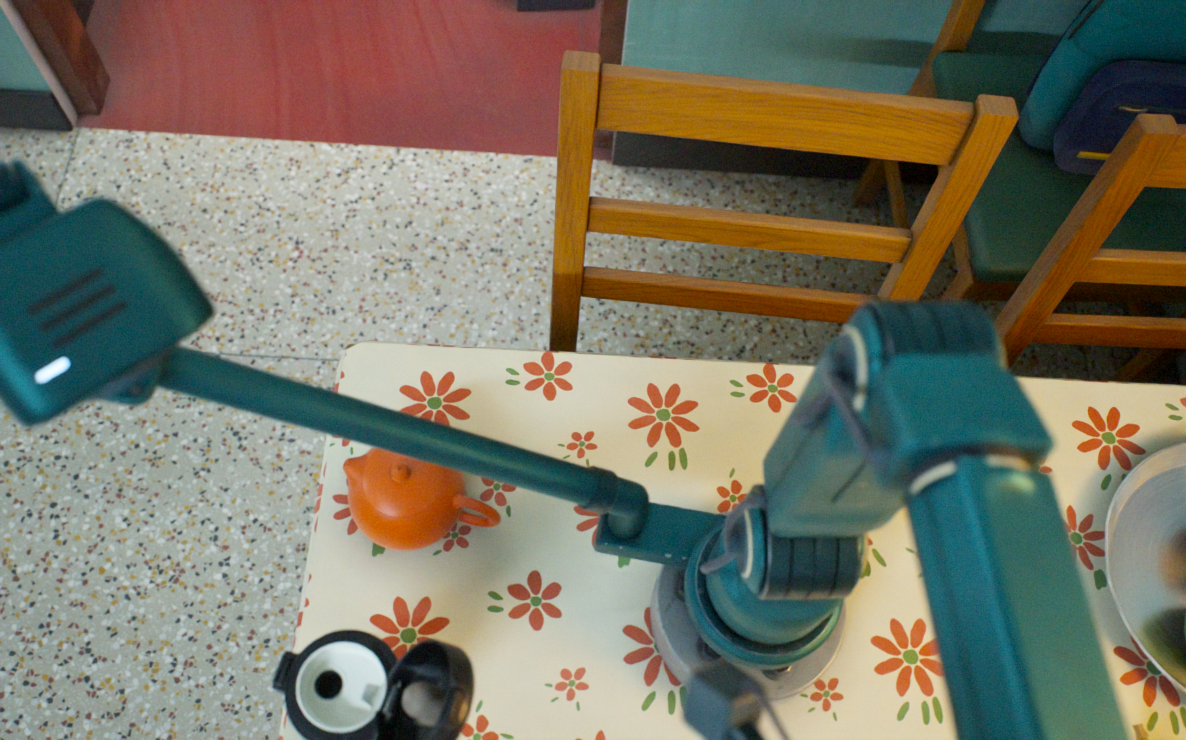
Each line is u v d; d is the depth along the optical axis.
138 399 0.544
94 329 0.424
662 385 0.927
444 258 1.857
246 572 1.590
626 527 0.745
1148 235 1.395
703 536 0.764
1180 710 0.829
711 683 0.404
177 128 1.945
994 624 0.351
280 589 1.582
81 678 1.508
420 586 0.835
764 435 0.912
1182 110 1.270
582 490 0.697
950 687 0.364
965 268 1.409
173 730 1.485
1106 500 0.905
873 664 0.830
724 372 0.937
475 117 2.000
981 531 0.365
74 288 0.418
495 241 1.879
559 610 0.834
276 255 1.838
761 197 1.958
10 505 1.613
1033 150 1.447
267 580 1.586
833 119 0.890
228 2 2.089
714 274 1.877
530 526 0.863
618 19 1.692
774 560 0.620
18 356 0.413
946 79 1.497
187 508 1.628
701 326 1.828
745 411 0.921
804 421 0.483
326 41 2.060
